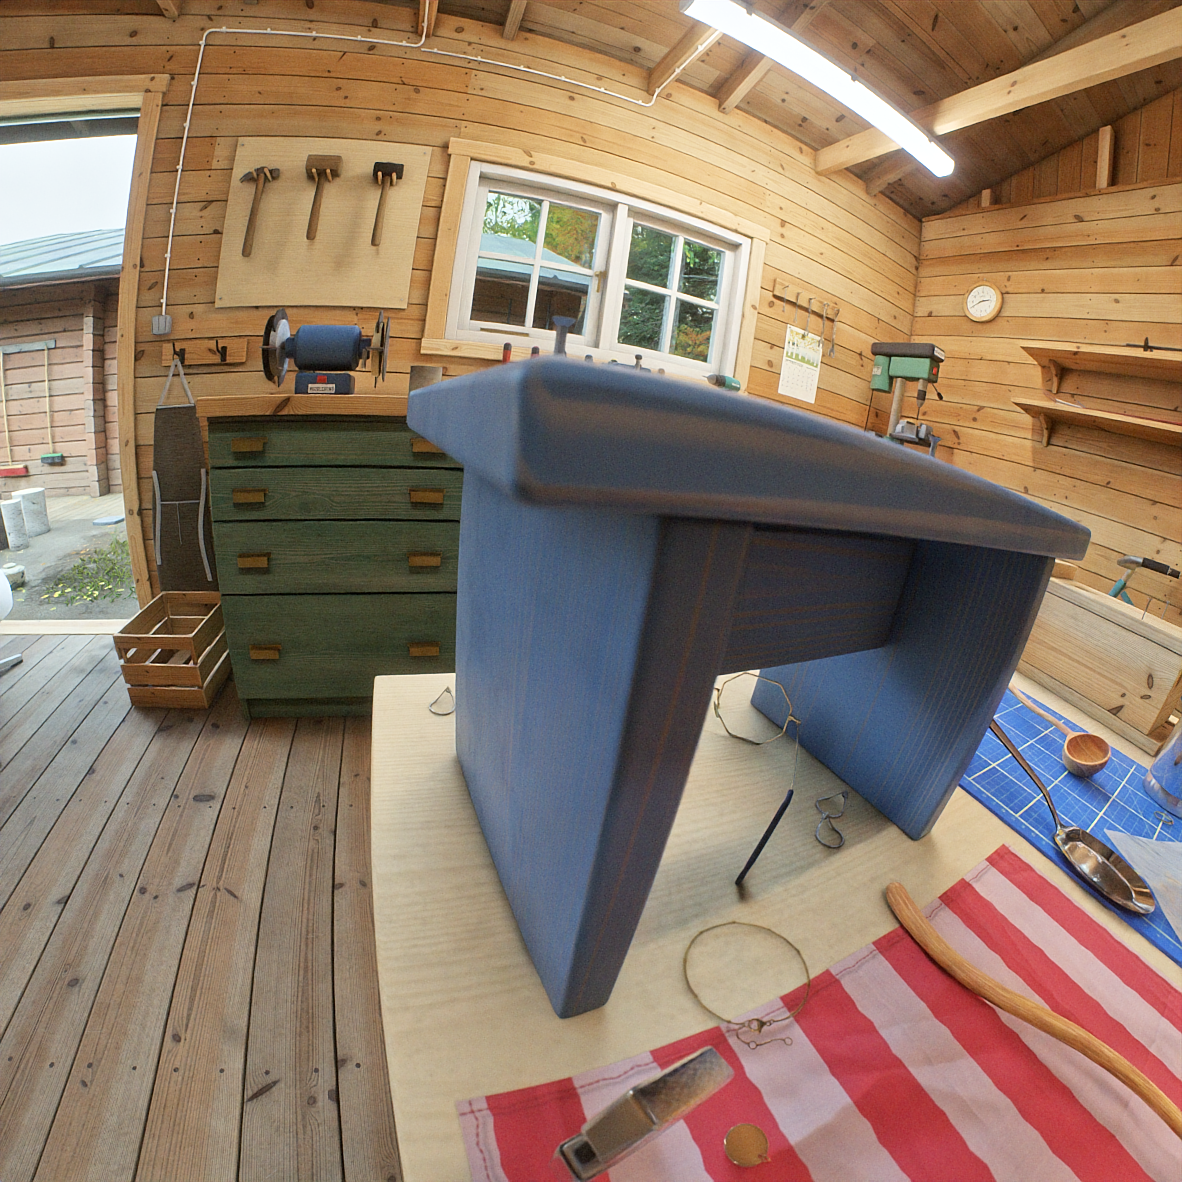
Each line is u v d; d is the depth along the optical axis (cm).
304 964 63.1
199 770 97.7
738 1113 11.4
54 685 106.9
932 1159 8.7
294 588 111.3
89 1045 36.4
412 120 114.9
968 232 167.3
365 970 65.5
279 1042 49.2
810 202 170.2
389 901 18.8
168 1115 33.4
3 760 74.8
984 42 84.7
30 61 56.0
